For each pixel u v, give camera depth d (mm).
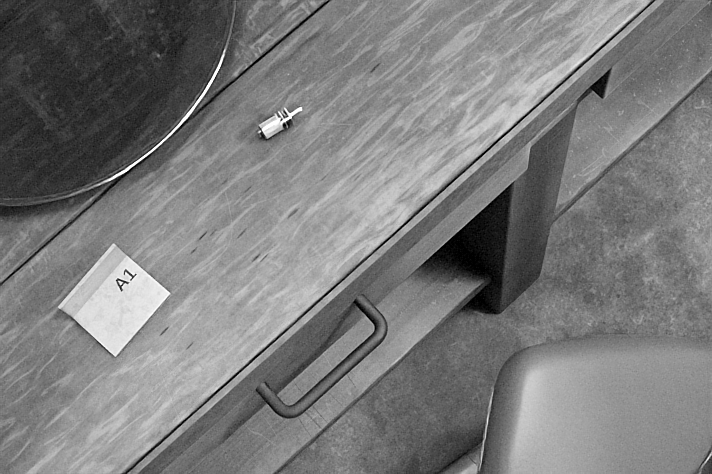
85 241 816
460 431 1638
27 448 777
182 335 788
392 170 805
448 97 816
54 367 792
